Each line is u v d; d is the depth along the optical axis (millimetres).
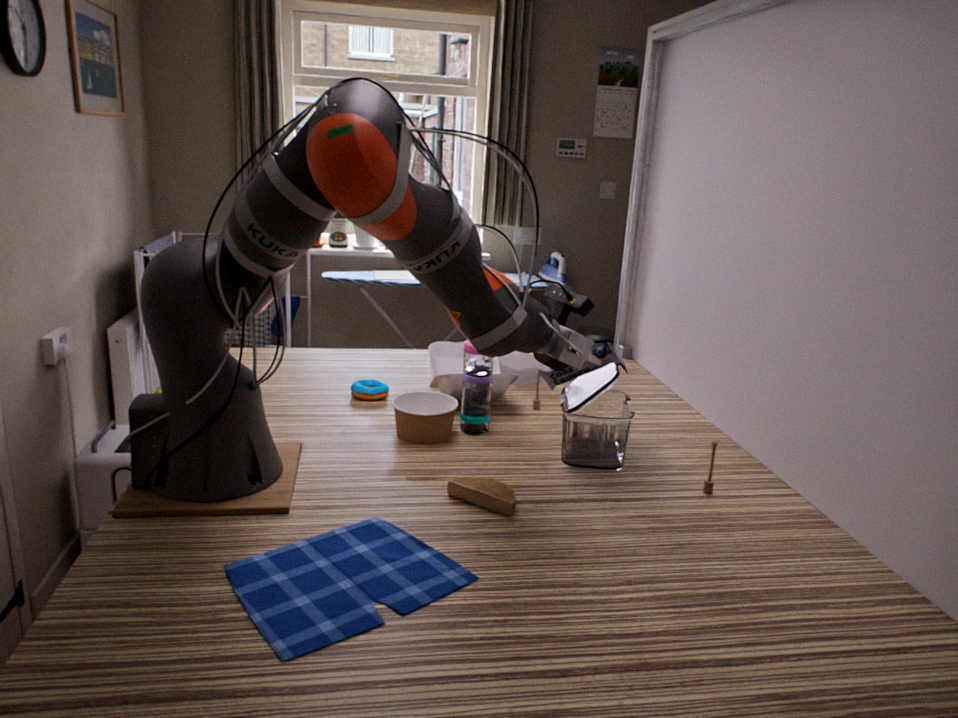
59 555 2413
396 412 1622
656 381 2159
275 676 900
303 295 3745
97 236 2752
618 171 3814
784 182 1534
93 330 2716
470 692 892
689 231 1977
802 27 1475
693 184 1955
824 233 1400
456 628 1008
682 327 2016
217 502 1286
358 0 3360
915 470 1167
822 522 1366
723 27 1798
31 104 2194
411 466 1502
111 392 2917
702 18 1822
